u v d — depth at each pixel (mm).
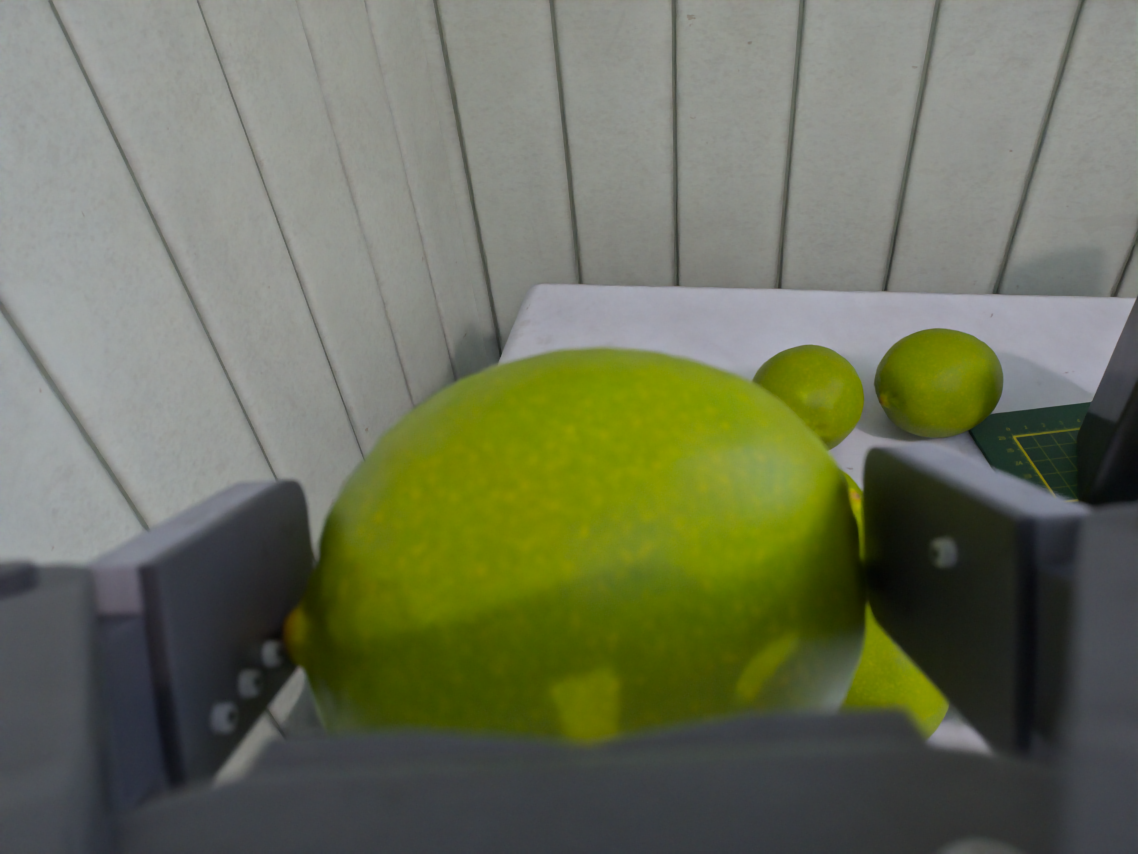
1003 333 544
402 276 630
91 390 335
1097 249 655
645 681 77
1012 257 672
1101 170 614
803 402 441
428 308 685
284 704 497
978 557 74
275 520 95
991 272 684
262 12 434
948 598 81
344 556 84
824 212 676
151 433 371
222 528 82
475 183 717
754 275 727
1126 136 595
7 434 297
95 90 332
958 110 605
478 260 771
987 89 591
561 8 608
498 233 746
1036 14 555
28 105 299
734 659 80
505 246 754
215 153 404
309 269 496
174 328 382
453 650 77
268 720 480
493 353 843
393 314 618
